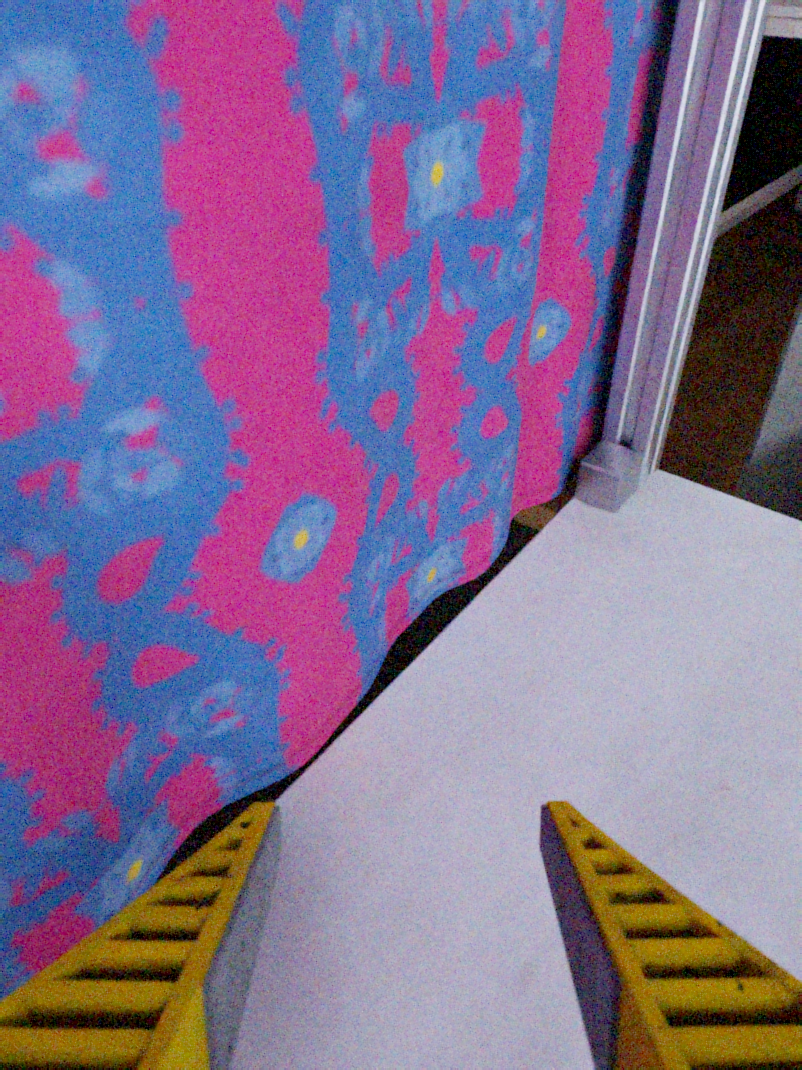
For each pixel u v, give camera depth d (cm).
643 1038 8.1
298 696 28.9
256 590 24.4
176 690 24.8
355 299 22.9
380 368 26.2
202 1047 9.0
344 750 31.8
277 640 26.4
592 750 31.6
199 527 21.8
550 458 42.5
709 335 240.3
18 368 16.2
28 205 15.0
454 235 27.1
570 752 31.6
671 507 44.0
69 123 14.7
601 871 11.9
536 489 43.6
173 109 15.7
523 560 40.7
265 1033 23.9
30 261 15.5
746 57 31.9
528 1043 23.5
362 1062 23.2
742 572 39.7
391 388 27.4
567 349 38.3
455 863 28.0
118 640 21.9
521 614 37.7
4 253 15.1
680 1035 8.0
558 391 39.7
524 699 33.7
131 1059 7.9
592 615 37.5
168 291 17.6
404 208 24.0
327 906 26.9
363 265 22.9
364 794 30.3
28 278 15.6
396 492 30.9
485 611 37.9
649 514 43.5
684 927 10.3
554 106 28.1
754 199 275.1
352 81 19.5
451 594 153.0
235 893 10.9
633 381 42.1
